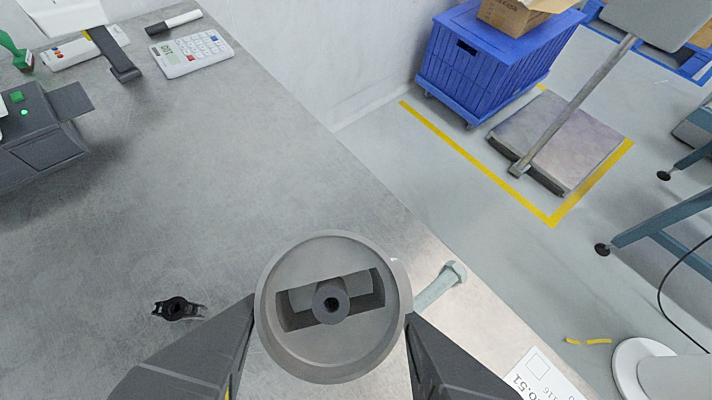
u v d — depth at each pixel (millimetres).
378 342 130
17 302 390
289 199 483
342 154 532
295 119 569
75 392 345
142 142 527
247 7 882
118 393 77
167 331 381
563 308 1157
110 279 409
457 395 93
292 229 457
